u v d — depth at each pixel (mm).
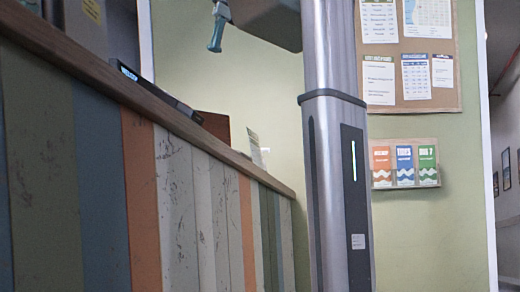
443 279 2597
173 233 1054
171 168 1062
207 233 1259
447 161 2601
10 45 612
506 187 7348
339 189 1002
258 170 1715
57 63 689
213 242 1300
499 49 6424
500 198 7801
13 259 600
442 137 2595
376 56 2502
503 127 7367
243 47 2369
